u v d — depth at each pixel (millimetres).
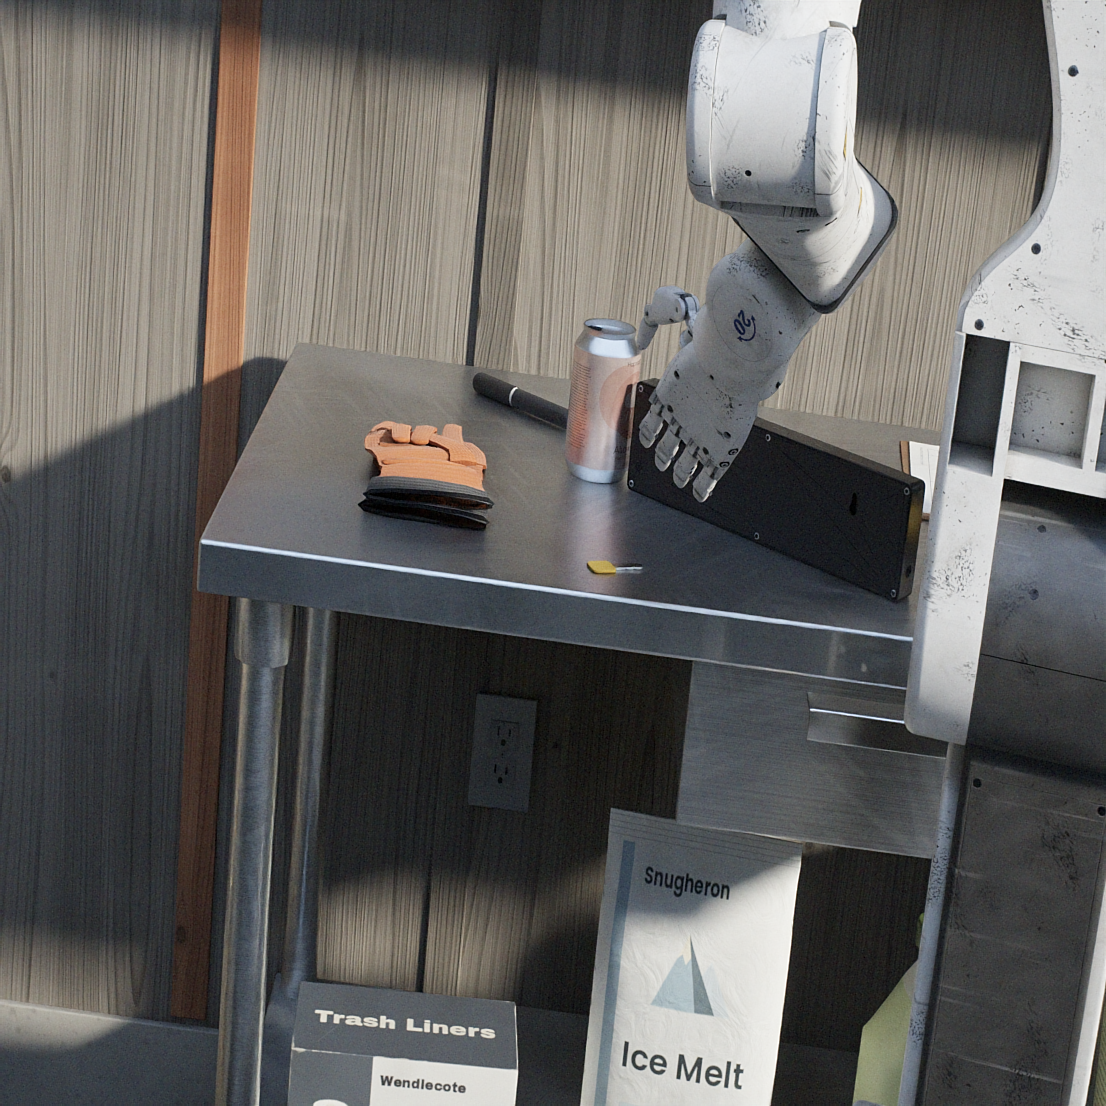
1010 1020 1592
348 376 2396
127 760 2652
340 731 2635
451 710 2617
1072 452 1534
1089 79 1455
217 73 2453
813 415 2484
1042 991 1581
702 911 2282
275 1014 2570
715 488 2108
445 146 2464
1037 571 1485
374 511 2023
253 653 1975
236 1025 2069
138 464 2563
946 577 1489
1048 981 1578
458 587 1923
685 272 2490
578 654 2602
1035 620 1480
